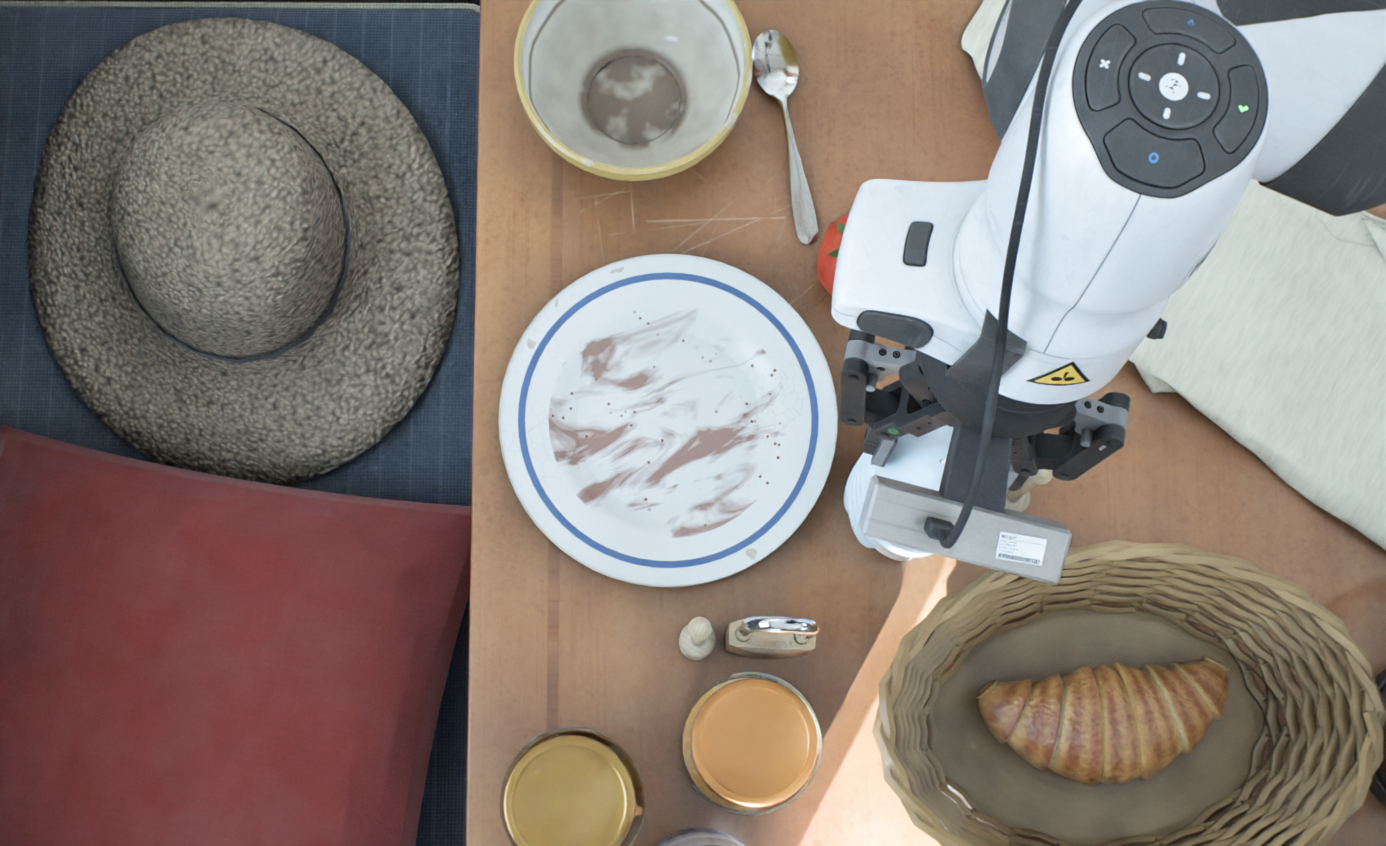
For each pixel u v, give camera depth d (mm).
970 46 1144
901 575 1089
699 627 970
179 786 1226
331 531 1284
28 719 1232
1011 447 893
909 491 829
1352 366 1112
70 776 1223
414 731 1272
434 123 1430
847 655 1079
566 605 1081
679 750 1067
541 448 1081
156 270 1293
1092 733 1017
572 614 1080
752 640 1028
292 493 1308
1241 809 1049
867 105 1143
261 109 1377
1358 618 1091
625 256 1121
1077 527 1097
